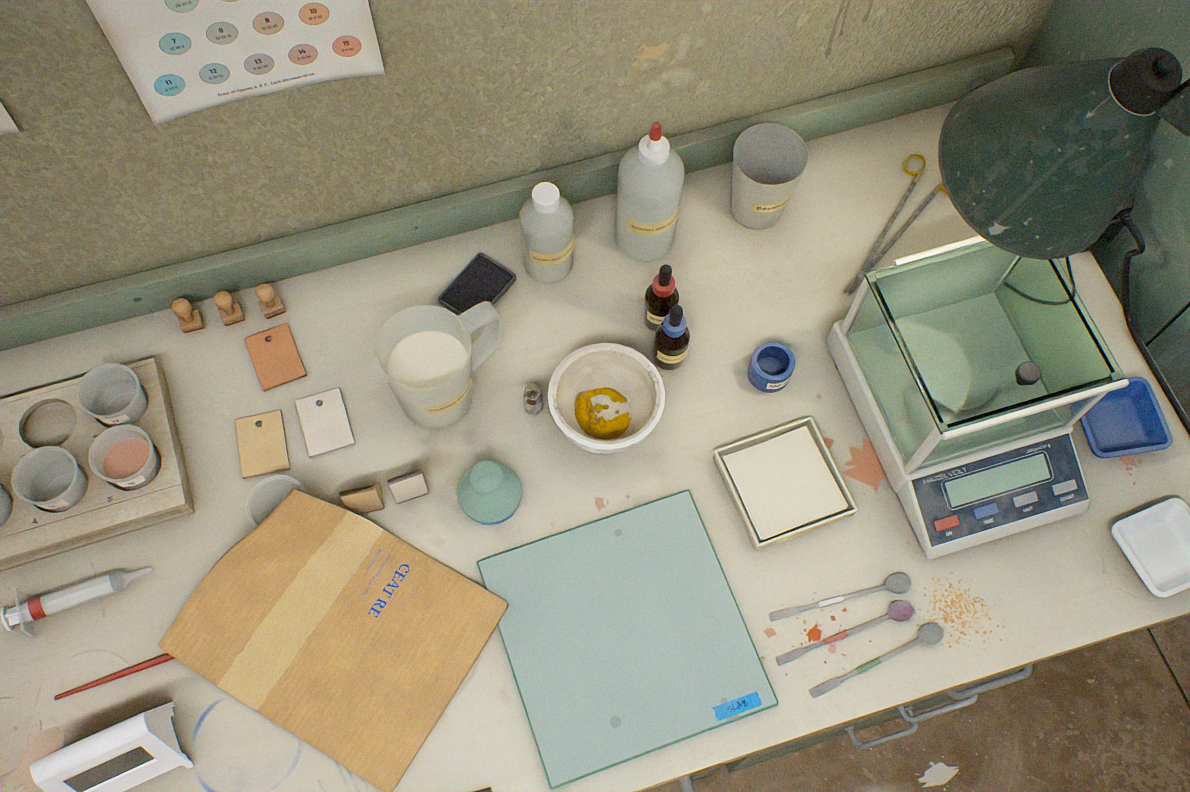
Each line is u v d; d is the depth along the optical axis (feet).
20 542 3.852
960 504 3.902
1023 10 4.419
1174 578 3.940
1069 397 3.551
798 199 4.546
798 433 4.111
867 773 6.530
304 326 4.301
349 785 3.660
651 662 3.793
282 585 3.858
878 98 4.533
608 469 4.088
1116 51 4.167
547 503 4.035
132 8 3.111
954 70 4.554
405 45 3.544
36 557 3.917
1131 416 4.188
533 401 4.083
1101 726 6.652
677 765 3.693
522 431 4.142
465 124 3.971
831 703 3.775
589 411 4.099
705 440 4.136
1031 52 4.651
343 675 3.780
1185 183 4.013
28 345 4.257
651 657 3.800
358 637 3.830
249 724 3.731
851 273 4.416
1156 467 4.115
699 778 6.483
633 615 3.854
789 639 3.856
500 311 4.335
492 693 3.775
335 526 3.879
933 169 4.607
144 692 3.769
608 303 4.354
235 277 4.267
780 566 3.954
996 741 6.610
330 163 3.937
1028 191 2.872
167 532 3.981
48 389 4.070
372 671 3.786
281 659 3.794
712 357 4.268
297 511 3.749
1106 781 6.536
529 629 3.832
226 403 4.174
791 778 6.513
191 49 3.303
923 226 4.502
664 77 4.082
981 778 6.530
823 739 5.929
